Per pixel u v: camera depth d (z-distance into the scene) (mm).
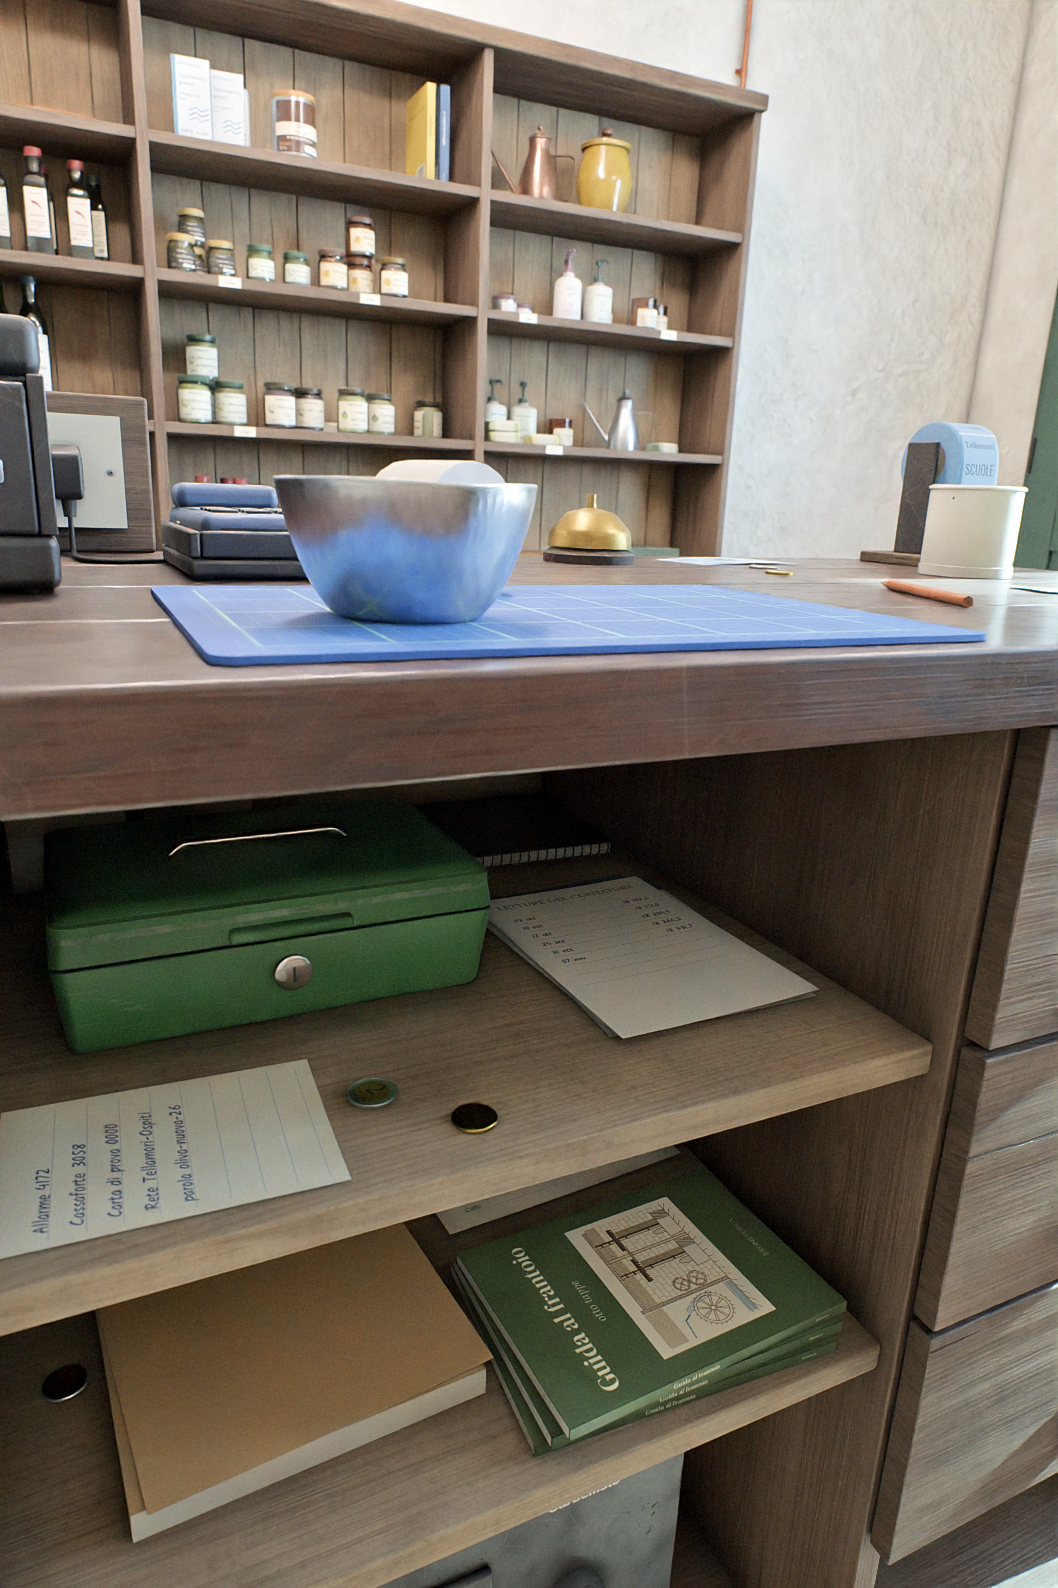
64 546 796
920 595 687
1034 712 479
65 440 769
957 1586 842
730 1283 662
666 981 638
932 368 3427
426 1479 548
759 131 2640
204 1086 514
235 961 555
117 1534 513
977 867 547
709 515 2953
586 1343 611
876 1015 615
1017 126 3283
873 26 2982
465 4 2493
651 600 567
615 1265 673
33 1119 483
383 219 2532
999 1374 660
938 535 913
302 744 329
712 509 2937
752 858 724
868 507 3473
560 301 2608
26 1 2115
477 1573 654
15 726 290
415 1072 536
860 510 3462
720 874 762
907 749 584
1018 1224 619
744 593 632
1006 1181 600
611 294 2683
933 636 460
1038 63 3198
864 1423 671
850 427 3348
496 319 2492
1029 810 519
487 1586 658
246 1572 498
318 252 2311
